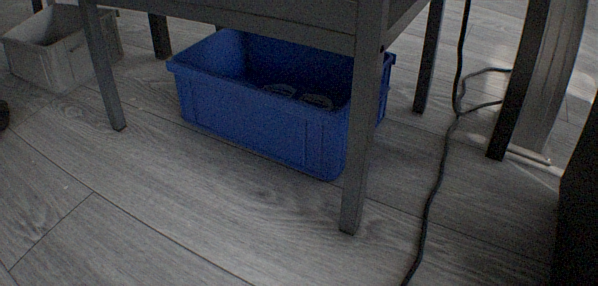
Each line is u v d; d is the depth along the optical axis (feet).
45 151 2.076
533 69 1.646
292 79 2.523
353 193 1.501
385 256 1.571
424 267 1.523
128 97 2.495
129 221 1.703
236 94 1.872
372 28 1.091
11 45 2.539
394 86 2.570
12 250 1.518
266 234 1.663
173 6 1.430
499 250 1.565
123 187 1.867
